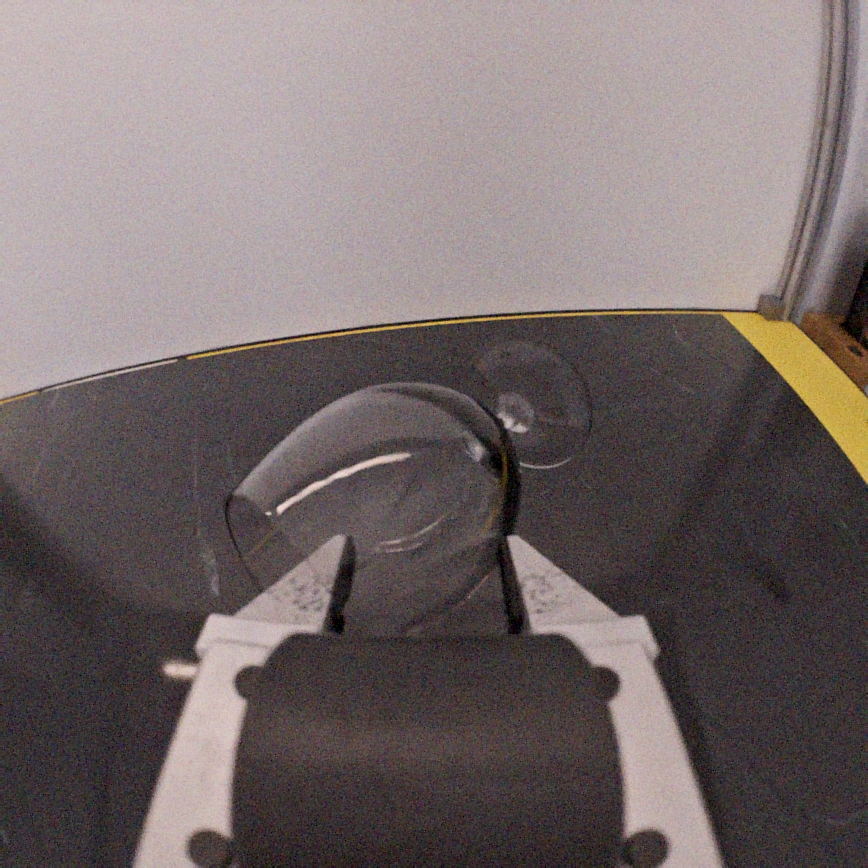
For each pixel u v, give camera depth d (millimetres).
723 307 646
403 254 567
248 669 56
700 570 320
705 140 448
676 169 484
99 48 286
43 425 534
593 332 589
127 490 424
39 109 311
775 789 177
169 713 254
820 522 331
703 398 476
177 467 447
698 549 334
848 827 128
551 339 579
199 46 329
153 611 318
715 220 535
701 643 274
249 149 439
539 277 604
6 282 473
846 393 474
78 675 265
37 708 232
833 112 346
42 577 335
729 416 451
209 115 397
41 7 201
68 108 329
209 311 591
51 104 314
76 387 604
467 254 573
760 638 266
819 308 1204
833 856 116
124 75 326
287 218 512
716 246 566
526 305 635
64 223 442
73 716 236
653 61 377
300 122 426
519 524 372
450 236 553
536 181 504
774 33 306
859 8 393
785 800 168
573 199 522
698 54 359
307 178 478
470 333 600
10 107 287
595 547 349
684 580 316
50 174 385
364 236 543
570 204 527
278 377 556
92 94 329
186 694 267
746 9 291
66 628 296
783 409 453
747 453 407
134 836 174
